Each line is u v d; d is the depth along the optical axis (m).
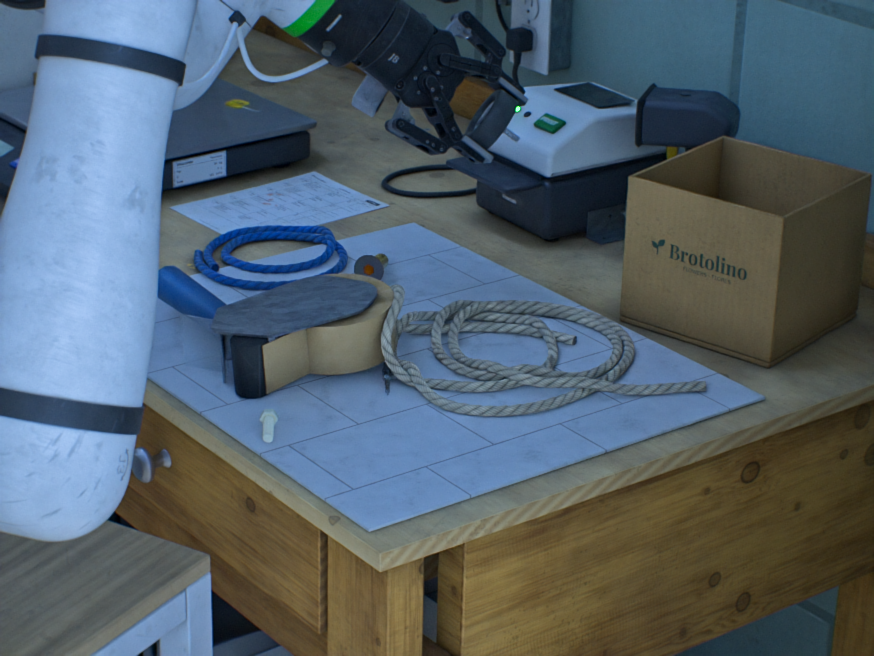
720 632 1.956
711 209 1.931
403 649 1.705
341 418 1.820
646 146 2.256
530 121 2.236
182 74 1.430
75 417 1.379
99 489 1.399
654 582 1.872
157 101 1.410
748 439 1.836
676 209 1.956
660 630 1.900
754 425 1.836
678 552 1.878
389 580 1.670
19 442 1.375
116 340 1.392
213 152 2.358
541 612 1.793
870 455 2.005
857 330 2.034
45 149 1.394
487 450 1.770
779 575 1.981
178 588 1.649
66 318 1.375
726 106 2.169
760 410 1.862
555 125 2.205
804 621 2.361
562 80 2.492
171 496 1.941
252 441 1.775
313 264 2.136
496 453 1.765
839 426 1.960
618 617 1.857
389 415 1.828
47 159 1.392
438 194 2.353
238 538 1.851
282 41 2.938
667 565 1.875
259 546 1.823
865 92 2.109
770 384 1.914
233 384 1.879
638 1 2.353
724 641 2.483
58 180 1.386
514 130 2.235
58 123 1.392
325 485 1.705
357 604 1.716
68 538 1.420
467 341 1.980
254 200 2.333
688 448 1.792
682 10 2.298
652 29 2.344
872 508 2.037
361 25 1.895
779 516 1.950
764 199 2.089
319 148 2.507
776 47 2.196
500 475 1.728
